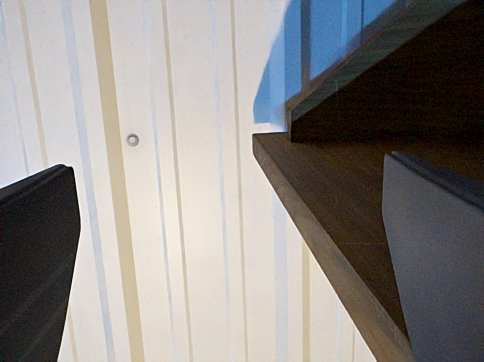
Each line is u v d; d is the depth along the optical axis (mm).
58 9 522
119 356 621
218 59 551
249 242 619
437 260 63
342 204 270
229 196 596
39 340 68
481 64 458
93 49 519
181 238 605
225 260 620
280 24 536
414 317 72
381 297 168
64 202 78
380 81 452
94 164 552
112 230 575
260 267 630
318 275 642
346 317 660
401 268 76
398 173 76
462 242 56
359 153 400
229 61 553
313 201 278
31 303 66
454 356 60
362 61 445
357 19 556
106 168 554
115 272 589
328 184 311
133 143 569
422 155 384
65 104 549
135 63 545
